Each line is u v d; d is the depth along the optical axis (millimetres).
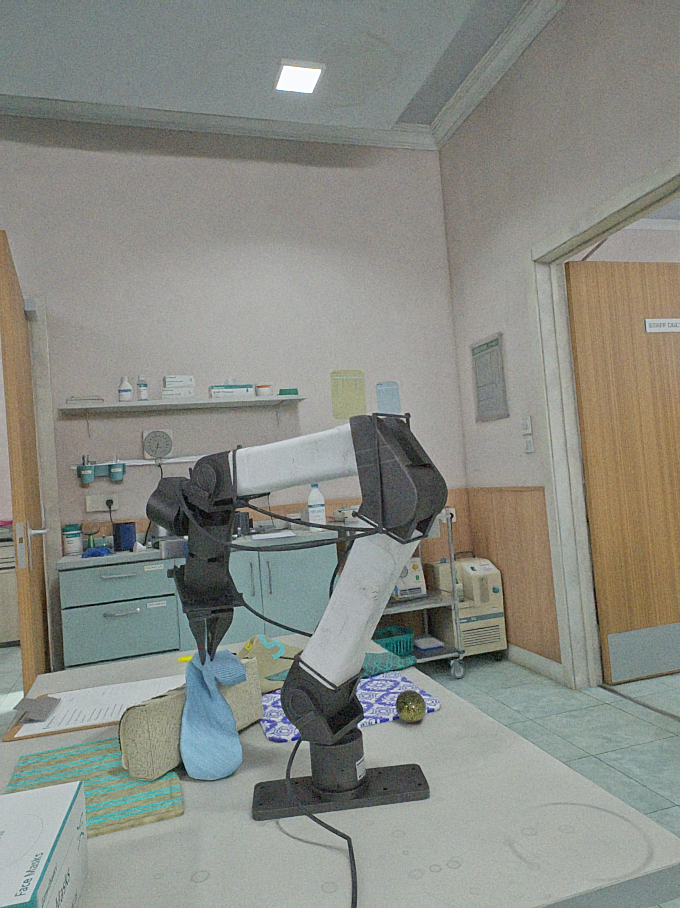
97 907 584
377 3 2539
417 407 3978
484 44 3300
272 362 3724
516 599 3591
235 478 772
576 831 638
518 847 619
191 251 3623
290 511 3695
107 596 2911
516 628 3613
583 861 591
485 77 3479
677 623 3296
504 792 723
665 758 2389
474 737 874
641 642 3225
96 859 661
